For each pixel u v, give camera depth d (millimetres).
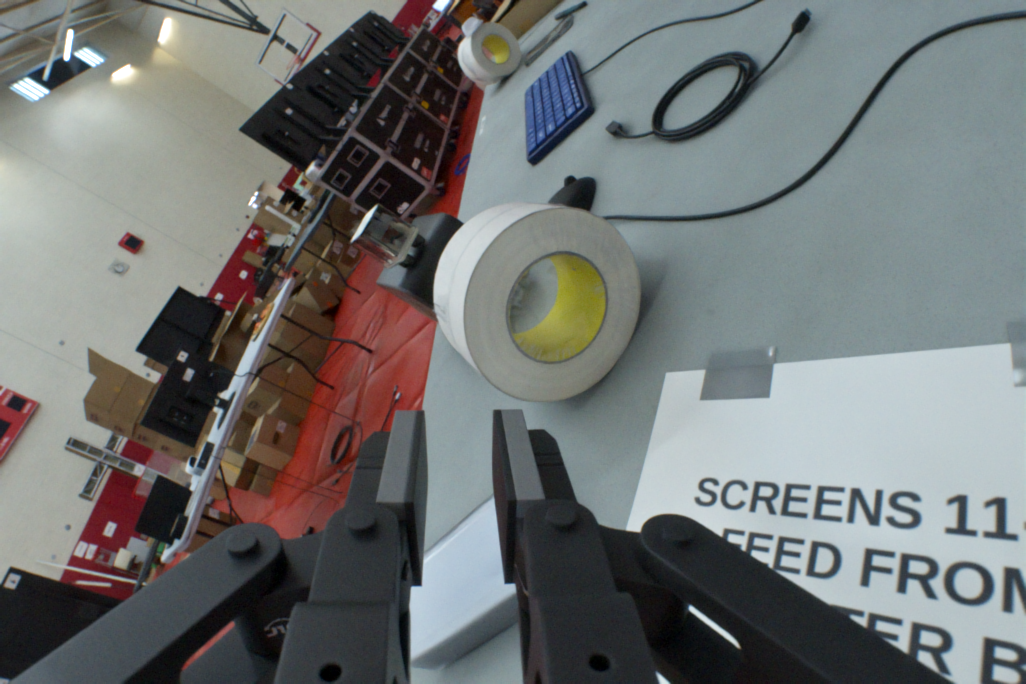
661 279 381
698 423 293
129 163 15451
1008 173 199
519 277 322
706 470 273
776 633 55
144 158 16002
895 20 296
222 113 19861
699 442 286
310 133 3407
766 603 60
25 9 12612
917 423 192
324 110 3696
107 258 13554
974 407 176
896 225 240
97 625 51
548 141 668
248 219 18469
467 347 323
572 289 395
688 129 426
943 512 169
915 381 200
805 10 363
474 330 321
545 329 409
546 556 70
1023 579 138
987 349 180
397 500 83
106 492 10880
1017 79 211
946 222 217
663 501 285
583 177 537
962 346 190
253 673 66
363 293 4413
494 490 117
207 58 19253
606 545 79
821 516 209
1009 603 138
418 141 3940
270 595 65
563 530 75
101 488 10874
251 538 68
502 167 806
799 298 274
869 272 243
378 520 76
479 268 309
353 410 3108
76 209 13358
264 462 3837
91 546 10069
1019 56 214
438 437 536
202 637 55
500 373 339
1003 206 196
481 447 464
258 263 17607
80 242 13075
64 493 10180
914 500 180
